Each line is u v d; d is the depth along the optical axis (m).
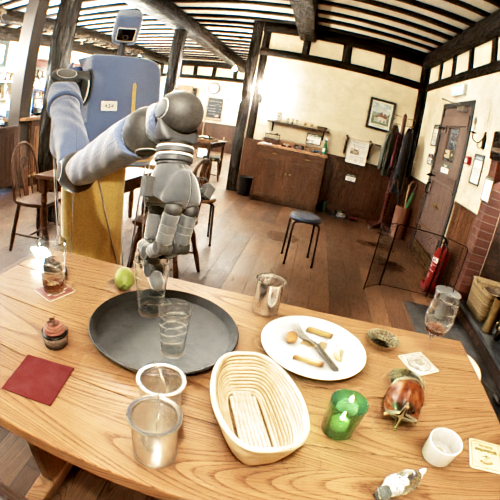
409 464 0.569
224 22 5.033
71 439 0.514
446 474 0.541
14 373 0.608
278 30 4.745
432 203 4.031
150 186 0.514
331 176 5.568
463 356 0.946
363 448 0.606
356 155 5.185
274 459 0.532
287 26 4.692
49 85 1.075
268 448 0.484
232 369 0.700
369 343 0.946
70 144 0.910
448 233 3.405
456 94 3.327
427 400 0.751
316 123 5.280
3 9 3.347
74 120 0.964
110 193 1.627
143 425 0.544
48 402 0.570
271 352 0.832
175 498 0.472
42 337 0.701
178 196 0.500
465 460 0.573
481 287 2.568
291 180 5.279
